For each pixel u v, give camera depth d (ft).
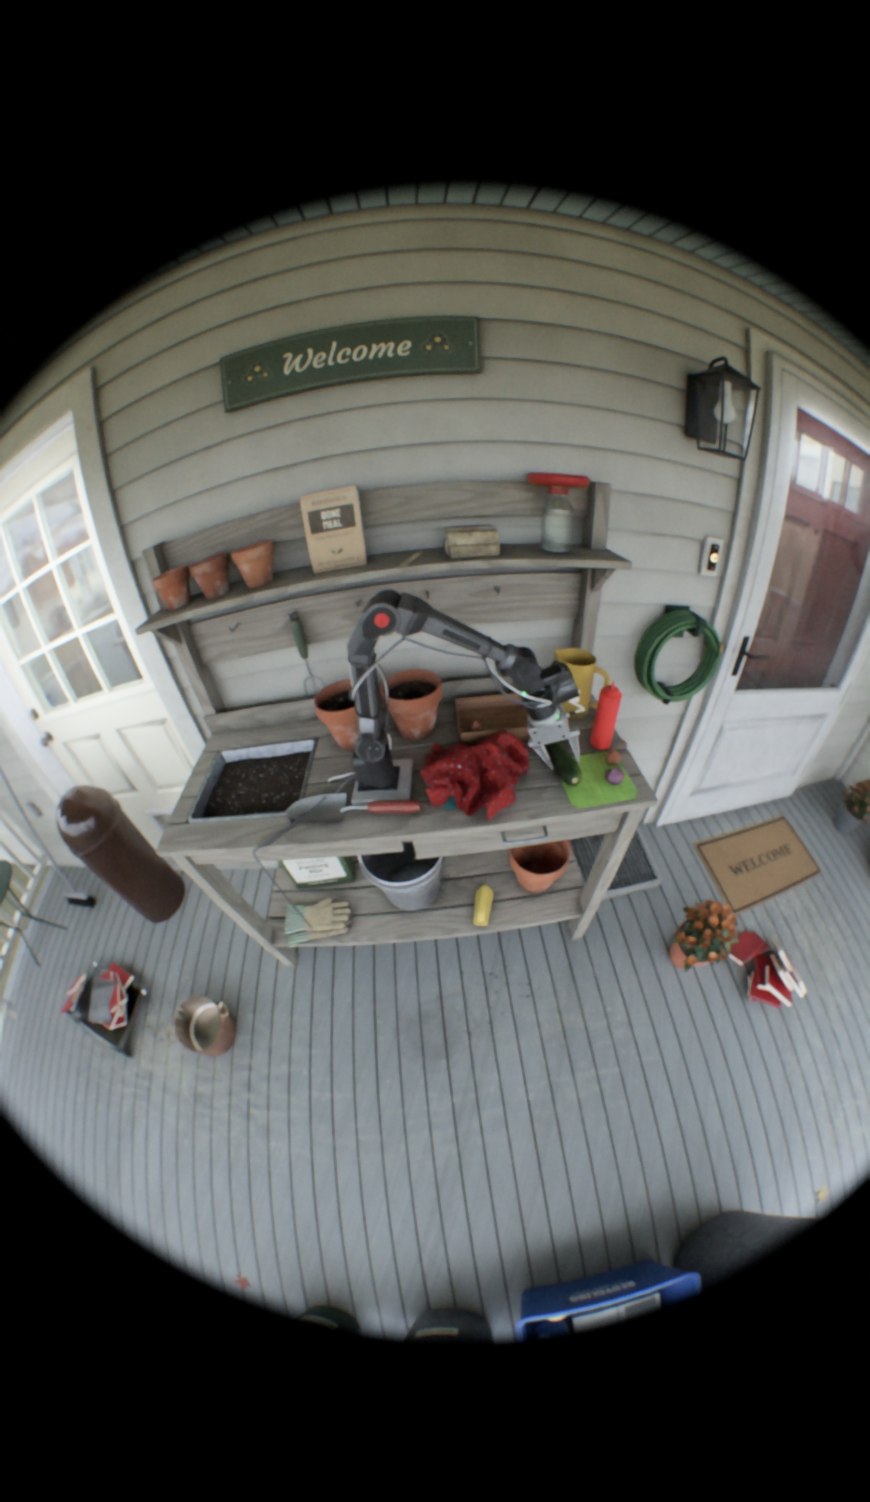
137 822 5.304
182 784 4.915
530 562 2.578
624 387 2.083
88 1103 2.306
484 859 4.874
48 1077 2.285
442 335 1.730
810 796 6.145
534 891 4.430
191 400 1.706
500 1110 3.192
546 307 1.585
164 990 4.009
